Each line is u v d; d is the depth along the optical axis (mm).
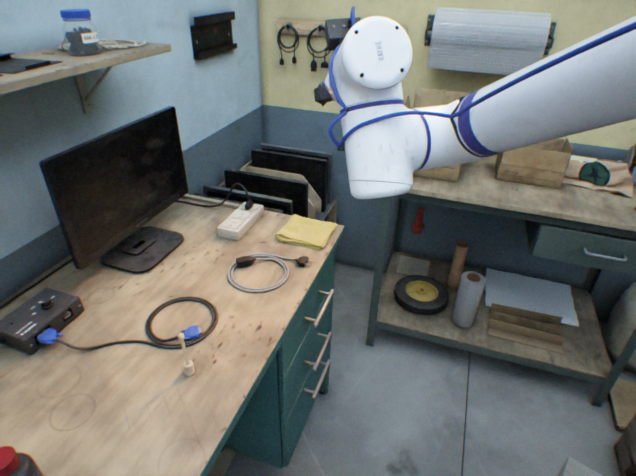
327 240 1282
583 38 1599
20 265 1070
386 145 616
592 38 428
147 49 1022
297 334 1136
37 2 979
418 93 1688
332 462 1510
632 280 1996
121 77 1268
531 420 1662
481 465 1506
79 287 1086
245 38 1906
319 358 1267
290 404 1207
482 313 1937
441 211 2157
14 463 529
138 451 720
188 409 792
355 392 1765
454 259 2004
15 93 973
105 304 1033
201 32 1591
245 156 2128
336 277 2422
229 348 922
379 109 609
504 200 1432
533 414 1685
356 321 2123
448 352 1958
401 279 2066
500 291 2054
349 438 1590
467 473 1481
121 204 1094
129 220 1134
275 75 2095
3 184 988
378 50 568
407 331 1863
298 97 2112
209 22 1593
